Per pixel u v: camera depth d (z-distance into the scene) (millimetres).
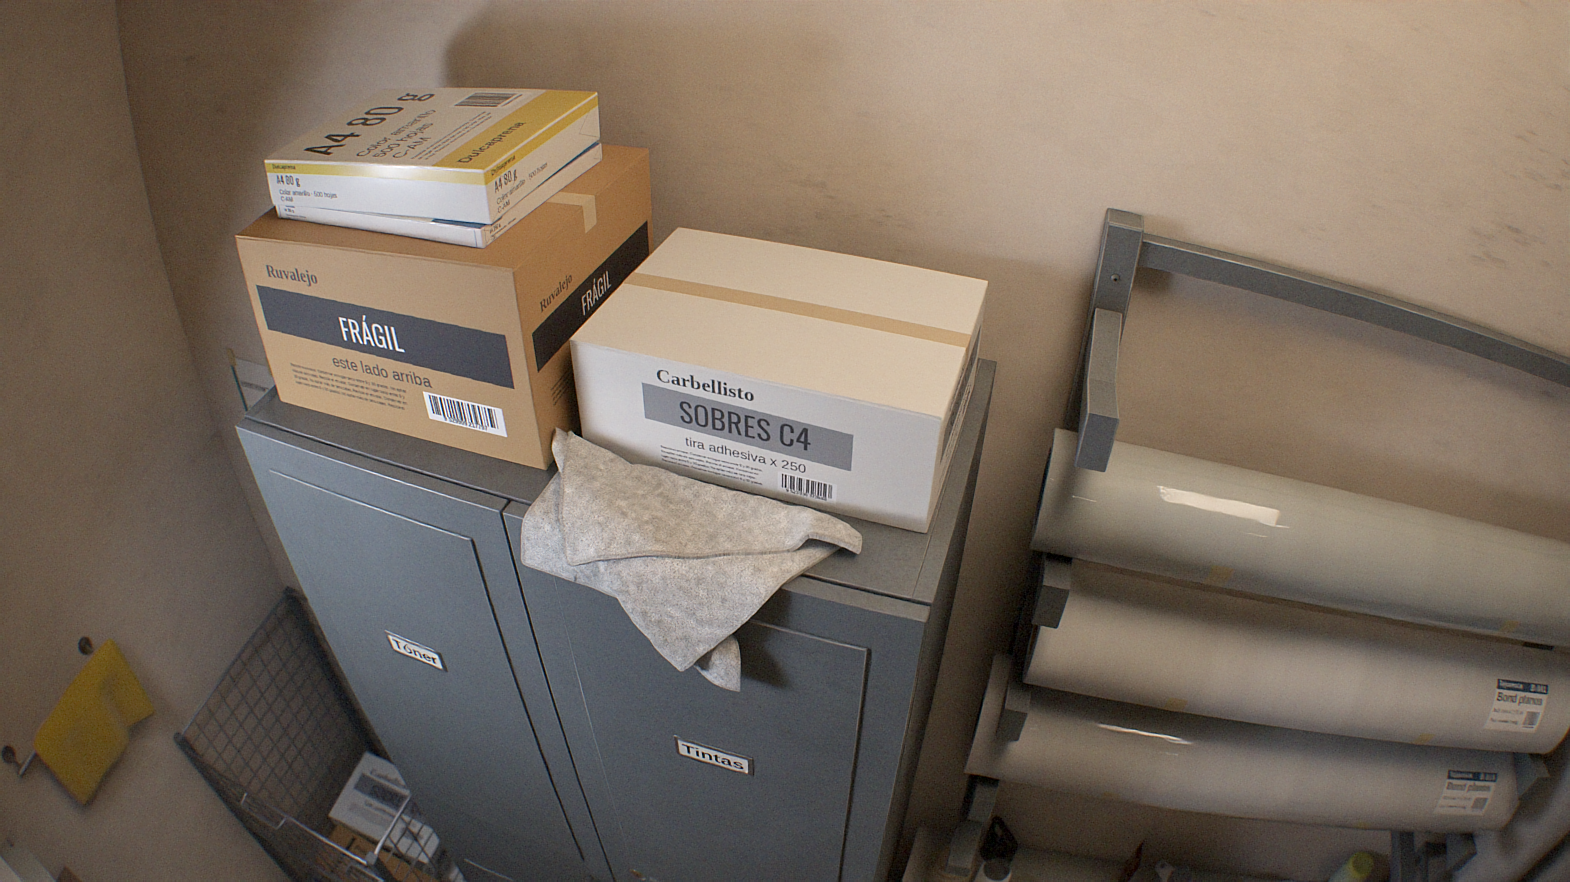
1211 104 817
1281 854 1481
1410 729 923
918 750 1392
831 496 852
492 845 1446
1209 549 882
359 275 821
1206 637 987
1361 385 928
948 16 853
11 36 893
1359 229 829
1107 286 930
